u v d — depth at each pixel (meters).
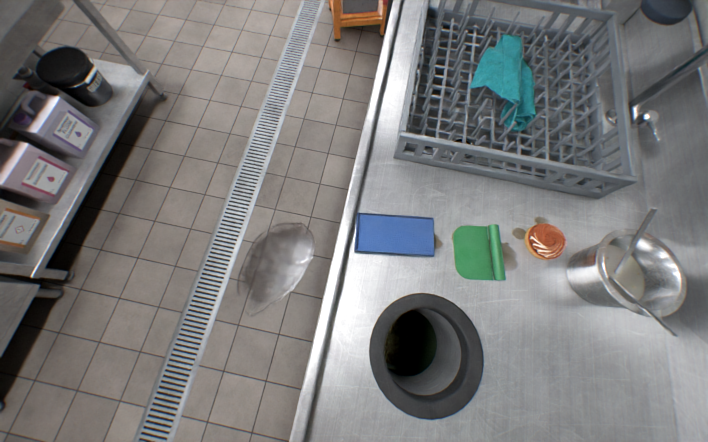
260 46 1.951
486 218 0.668
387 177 0.694
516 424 0.539
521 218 0.671
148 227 1.530
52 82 1.323
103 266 1.459
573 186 0.668
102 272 1.449
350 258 0.629
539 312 0.604
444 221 0.663
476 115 0.720
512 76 0.687
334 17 1.816
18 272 1.195
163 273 1.456
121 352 1.337
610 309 0.611
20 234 1.228
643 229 0.541
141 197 1.582
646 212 0.685
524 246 0.649
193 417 1.265
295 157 1.689
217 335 1.372
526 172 0.694
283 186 1.628
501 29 0.852
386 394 0.538
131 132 1.710
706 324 0.531
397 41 0.835
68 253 1.474
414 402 0.535
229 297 1.429
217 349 1.353
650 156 0.709
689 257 0.581
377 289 0.610
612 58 0.725
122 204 1.566
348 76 1.892
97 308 1.395
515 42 0.725
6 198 1.351
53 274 1.335
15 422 1.240
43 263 1.278
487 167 0.677
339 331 0.581
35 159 1.226
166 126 1.730
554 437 0.534
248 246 1.513
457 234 0.651
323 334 0.551
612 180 0.611
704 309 0.539
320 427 0.528
